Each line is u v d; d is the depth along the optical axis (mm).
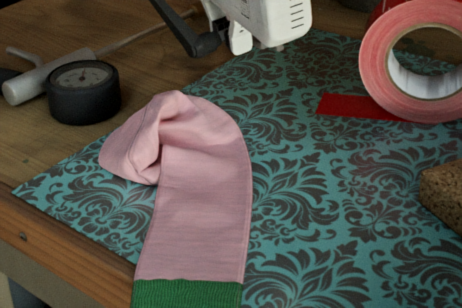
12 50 810
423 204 549
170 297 490
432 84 660
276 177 598
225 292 487
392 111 656
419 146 622
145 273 510
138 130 610
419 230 531
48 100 704
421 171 592
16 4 975
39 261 593
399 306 470
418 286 484
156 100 627
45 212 583
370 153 618
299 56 782
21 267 740
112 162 611
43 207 585
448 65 742
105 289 539
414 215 546
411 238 524
